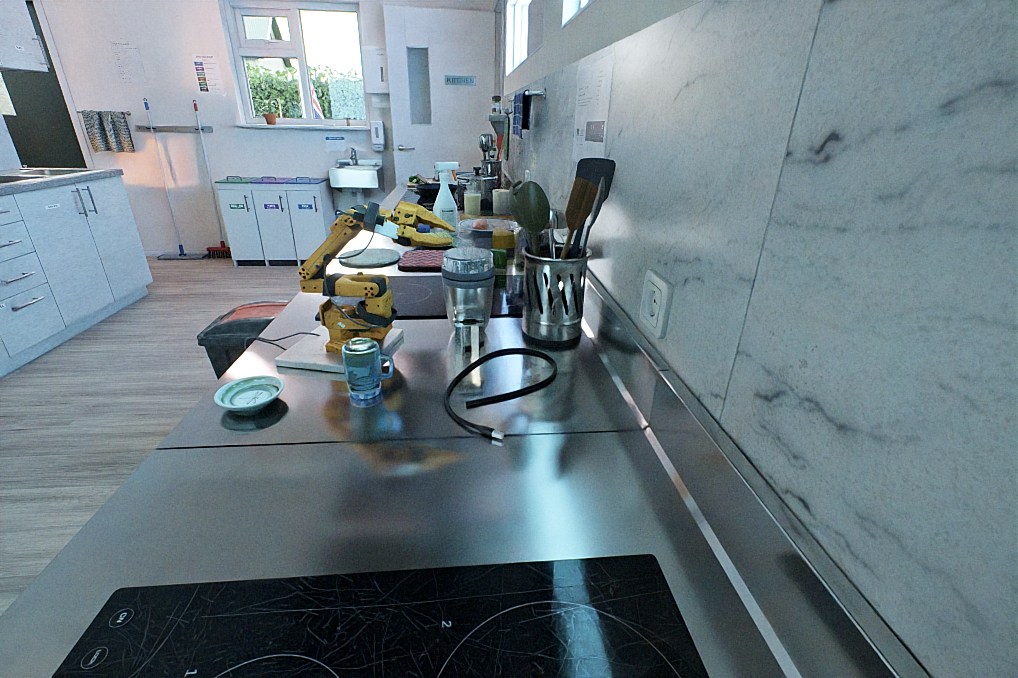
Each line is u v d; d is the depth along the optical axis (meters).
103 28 3.775
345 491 0.569
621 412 0.736
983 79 0.262
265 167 4.301
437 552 0.492
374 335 0.878
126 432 2.050
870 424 0.339
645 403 0.703
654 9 0.722
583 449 0.651
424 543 0.502
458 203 2.454
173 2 3.748
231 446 0.644
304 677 0.376
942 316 0.287
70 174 2.869
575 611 0.431
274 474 0.593
